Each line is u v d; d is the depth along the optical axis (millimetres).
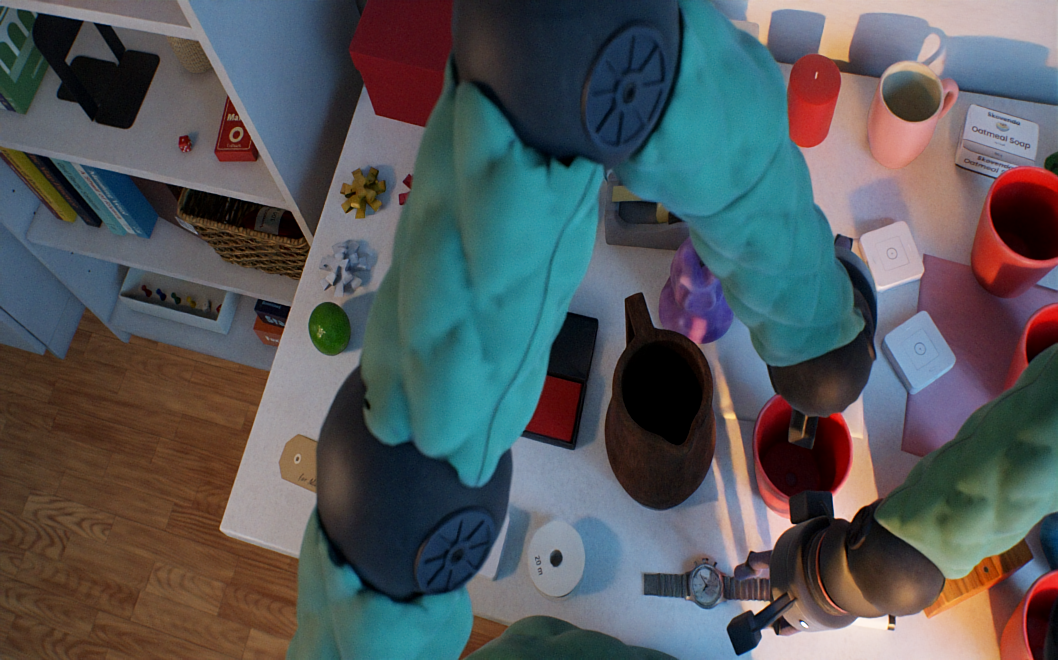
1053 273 1030
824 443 943
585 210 348
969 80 1149
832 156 1125
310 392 1091
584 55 308
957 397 989
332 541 404
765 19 1168
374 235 1166
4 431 1993
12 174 1645
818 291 501
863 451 979
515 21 309
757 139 396
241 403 1945
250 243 1495
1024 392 555
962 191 1084
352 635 408
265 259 1540
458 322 356
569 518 992
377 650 407
